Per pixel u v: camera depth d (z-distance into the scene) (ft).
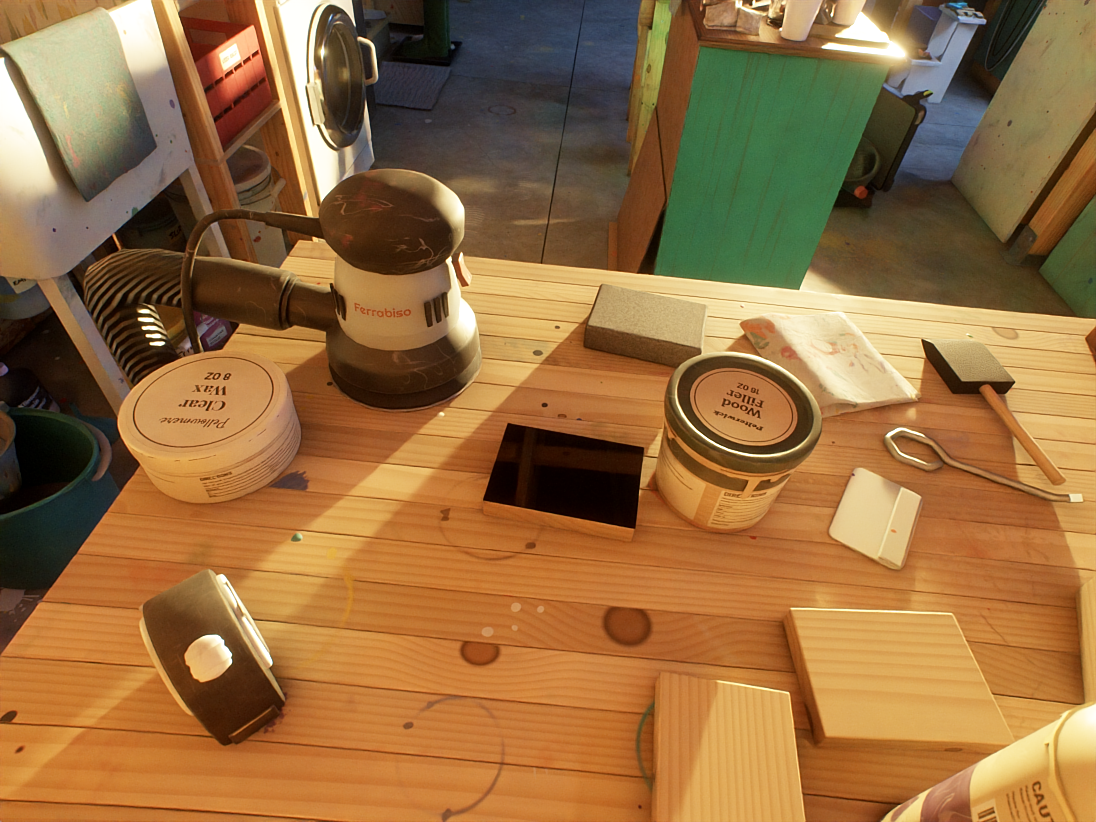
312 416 1.532
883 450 1.591
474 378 1.659
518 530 1.345
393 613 1.194
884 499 1.463
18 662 1.090
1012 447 1.630
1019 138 8.481
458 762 1.023
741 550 1.349
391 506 1.365
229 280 1.498
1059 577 1.359
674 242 5.835
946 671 1.137
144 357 1.677
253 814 0.959
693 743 1.020
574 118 10.609
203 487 1.292
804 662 1.132
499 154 9.406
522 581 1.261
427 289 1.429
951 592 1.313
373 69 7.678
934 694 1.106
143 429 1.266
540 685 1.119
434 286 1.442
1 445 4.147
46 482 4.588
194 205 5.218
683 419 1.233
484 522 1.353
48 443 4.354
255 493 1.363
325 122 6.824
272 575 1.231
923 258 8.139
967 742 1.056
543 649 1.167
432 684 1.107
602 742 1.060
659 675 1.101
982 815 0.725
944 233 8.664
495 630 1.185
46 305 5.092
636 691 1.123
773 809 0.963
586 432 1.560
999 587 1.330
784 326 1.849
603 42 13.798
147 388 1.345
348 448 1.470
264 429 1.294
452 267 1.523
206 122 5.003
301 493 1.371
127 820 0.944
